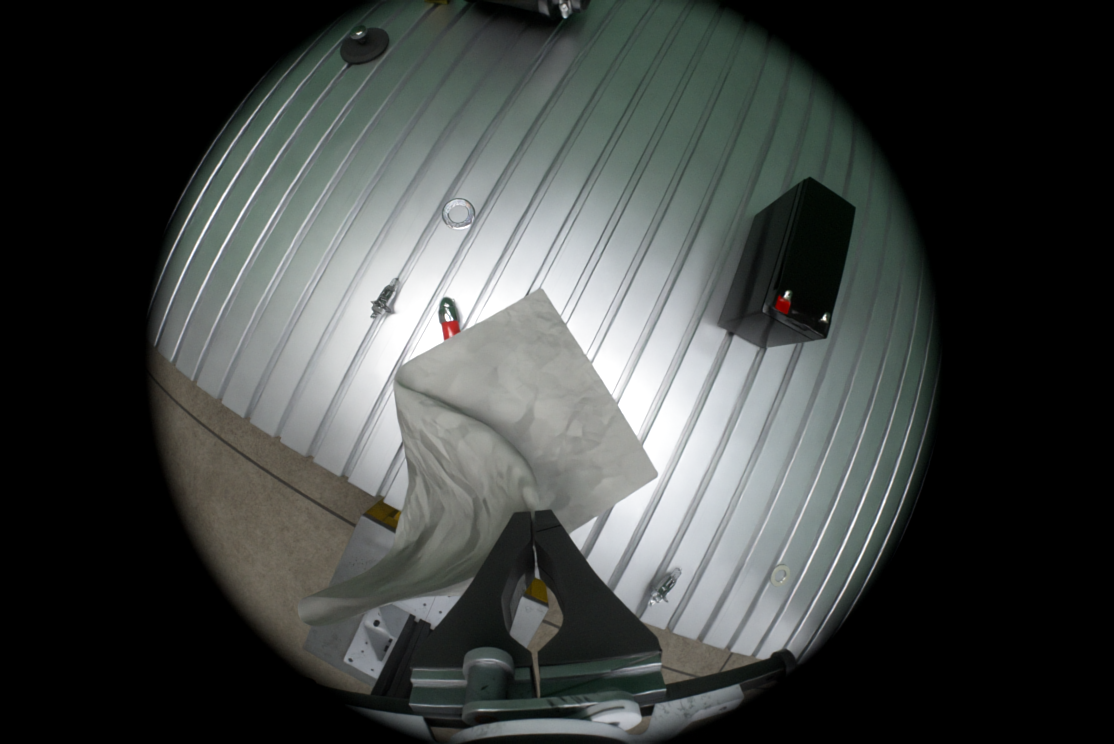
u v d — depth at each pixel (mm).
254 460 1001
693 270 385
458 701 94
